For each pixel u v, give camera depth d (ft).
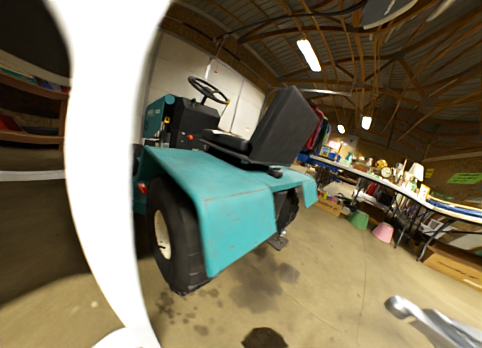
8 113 3.736
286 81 15.842
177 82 8.780
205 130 2.430
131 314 0.529
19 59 1.351
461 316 2.025
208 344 1.237
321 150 7.424
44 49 0.893
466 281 2.990
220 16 8.403
